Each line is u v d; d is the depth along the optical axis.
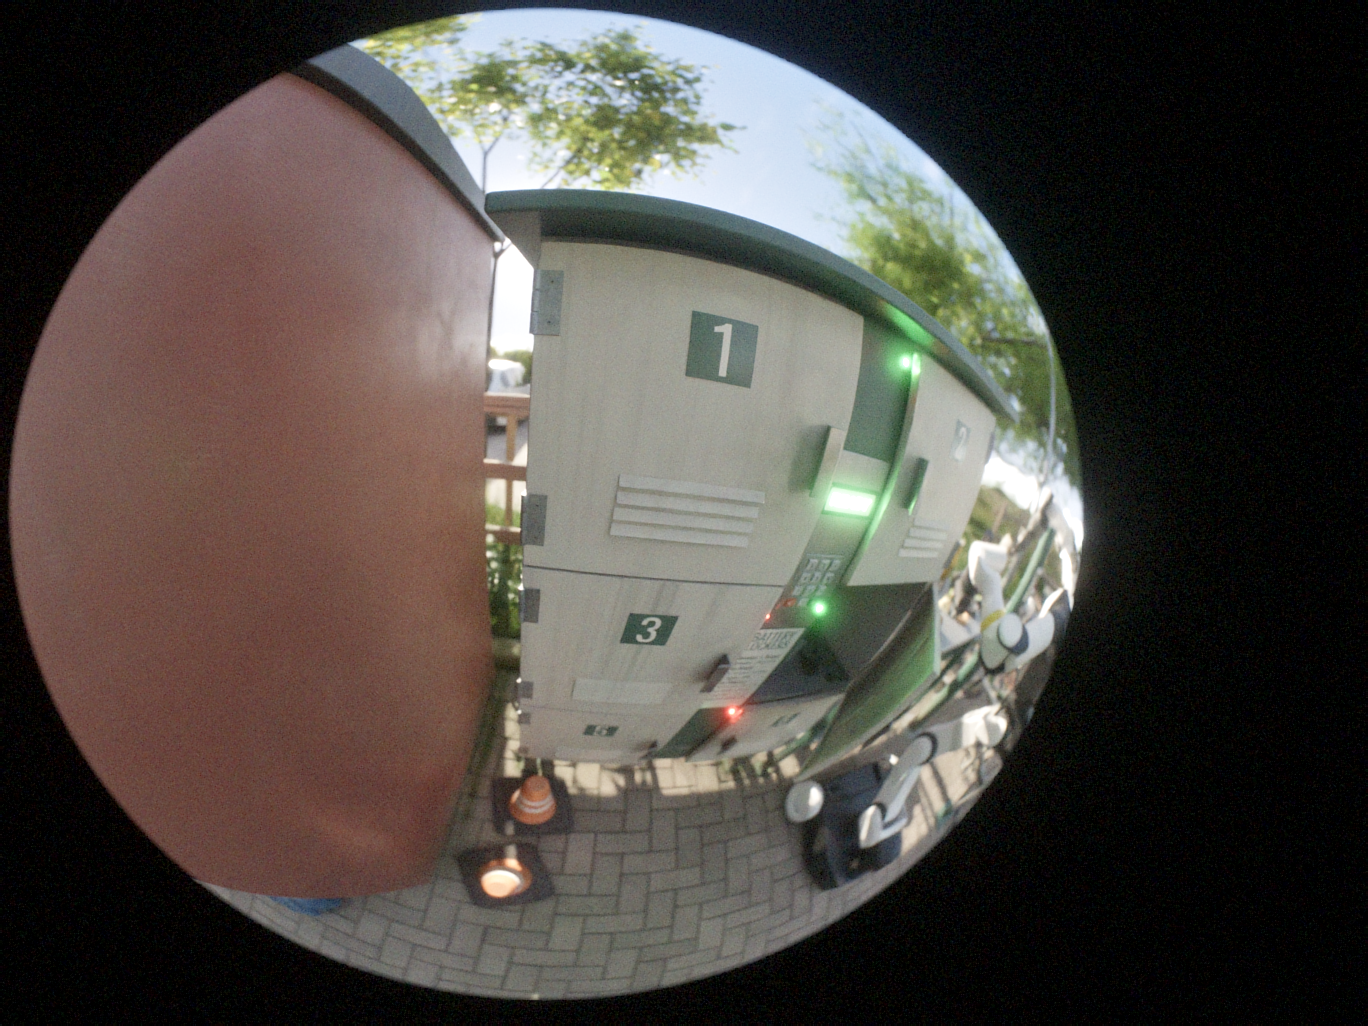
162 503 0.110
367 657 0.375
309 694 0.250
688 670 0.491
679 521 0.363
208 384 0.133
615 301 0.270
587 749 0.700
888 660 0.404
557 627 0.472
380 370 0.349
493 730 1.107
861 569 0.360
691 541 0.370
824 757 0.336
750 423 0.303
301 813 0.162
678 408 0.310
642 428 0.325
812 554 0.379
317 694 0.263
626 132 0.932
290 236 0.143
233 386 0.157
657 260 0.243
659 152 0.766
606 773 0.929
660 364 0.293
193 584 0.135
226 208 0.066
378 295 0.298
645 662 0.490
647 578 0.416
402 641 0.480
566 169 1.136
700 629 0.442
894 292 0.147
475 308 0.605
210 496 0.153
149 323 0.064
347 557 0.337
